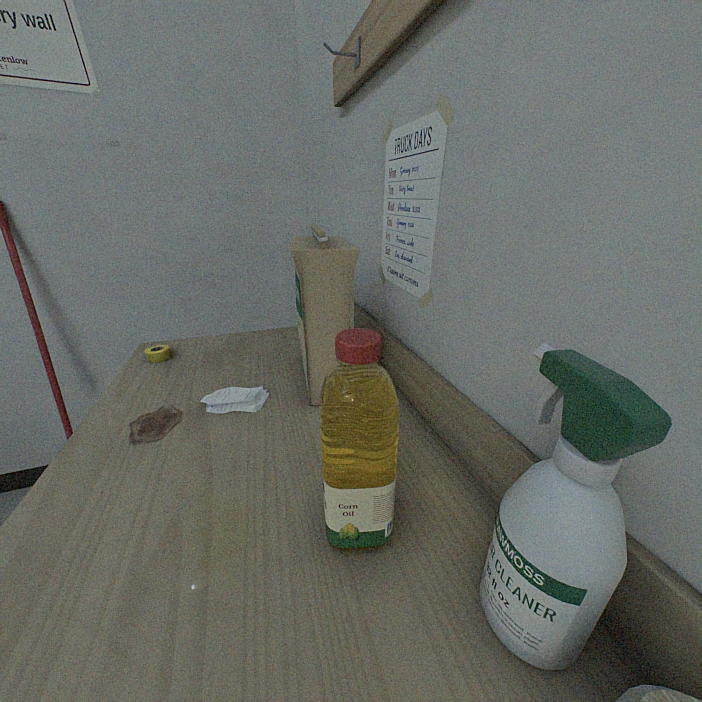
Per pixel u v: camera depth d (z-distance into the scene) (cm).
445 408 50.7
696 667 23.5
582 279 29.1
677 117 21.8
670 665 25.0
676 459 24.3
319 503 41.9
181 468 47.7
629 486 27.7
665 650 25.2
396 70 55.2
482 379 44.1
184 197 130.1
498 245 38.1
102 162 118.3
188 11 110.3
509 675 26.9
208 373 74.6
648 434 18.1
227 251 142.9
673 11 21.4
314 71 104.0
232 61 118.6
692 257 21.9
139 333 144.9
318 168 116.2
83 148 115.3
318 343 57.2
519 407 38.4
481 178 39.3
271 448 51.4
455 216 45.0
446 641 28.9
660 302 23.9
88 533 38.5
